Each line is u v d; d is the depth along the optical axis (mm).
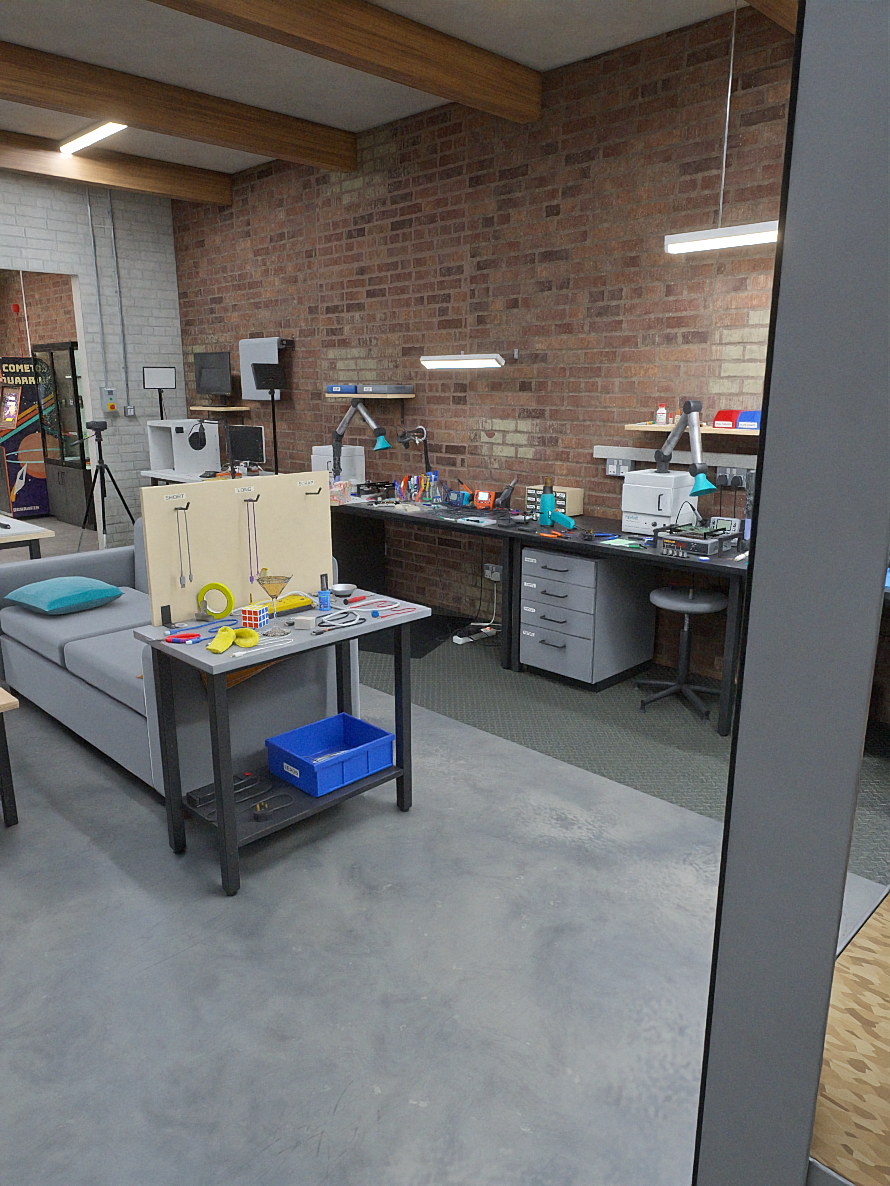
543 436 4685
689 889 2454
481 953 2182
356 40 3470
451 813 2890
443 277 5007
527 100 4238
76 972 2117
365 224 5403
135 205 6814
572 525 4089
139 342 7031
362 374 5677
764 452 228
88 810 2918
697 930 2271
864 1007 325
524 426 4767
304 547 2856
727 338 3838
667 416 4123
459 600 5395
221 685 2273
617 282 4188
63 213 6441
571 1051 1863
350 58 3504
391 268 5302
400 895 2430
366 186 5336
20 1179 1567
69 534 8219
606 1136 1653
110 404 6866
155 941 2233
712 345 3896
